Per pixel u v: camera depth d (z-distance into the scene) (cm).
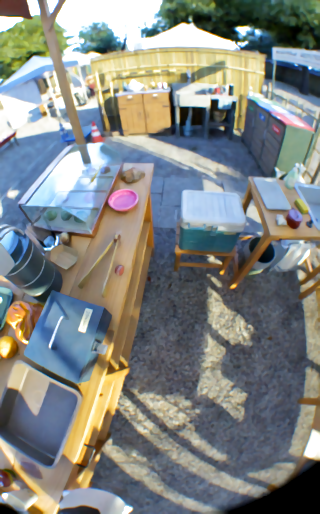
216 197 104.7
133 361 95.6
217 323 102.1
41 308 45.6
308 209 65.8
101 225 70.1
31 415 23.7
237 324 96.9
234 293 114.4
